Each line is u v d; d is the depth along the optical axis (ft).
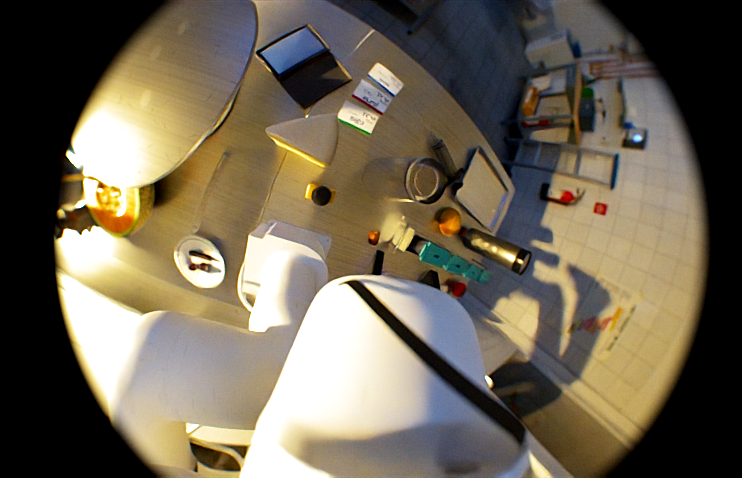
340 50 0.609
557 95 3.658
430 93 0.920
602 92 1.975
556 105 3.795
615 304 1.765
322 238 1.013
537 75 3.747
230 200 0.711
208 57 0.201
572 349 2.310
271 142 0.704
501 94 4.394
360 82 0.744
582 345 2.135
